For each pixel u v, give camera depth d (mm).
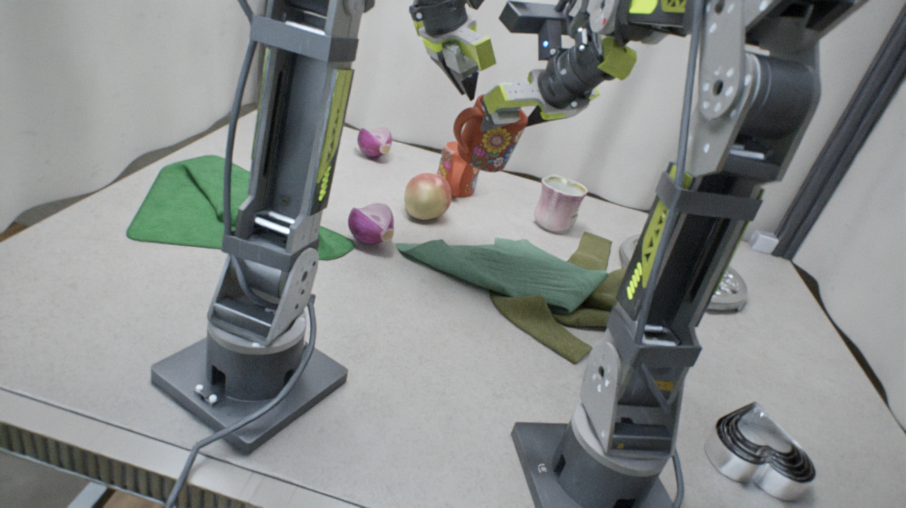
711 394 787
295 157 562
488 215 1111
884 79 1071
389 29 1241
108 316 663
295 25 492
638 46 1164
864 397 863
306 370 637
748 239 1291
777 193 1234
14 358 584
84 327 641
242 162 1072
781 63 421
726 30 433
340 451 576
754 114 419
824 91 1134
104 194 878
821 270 1185
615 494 543
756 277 1139
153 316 679
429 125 1331
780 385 842
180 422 563
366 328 746
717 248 509
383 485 553
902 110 1062
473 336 781
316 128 514
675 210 458
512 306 837
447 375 704
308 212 541
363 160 1203
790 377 865
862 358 1145
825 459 725
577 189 1117
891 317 933
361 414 622
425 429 624
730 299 983
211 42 1093
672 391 536
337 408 622
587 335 842
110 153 894
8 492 2875
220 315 563
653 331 555
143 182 933
